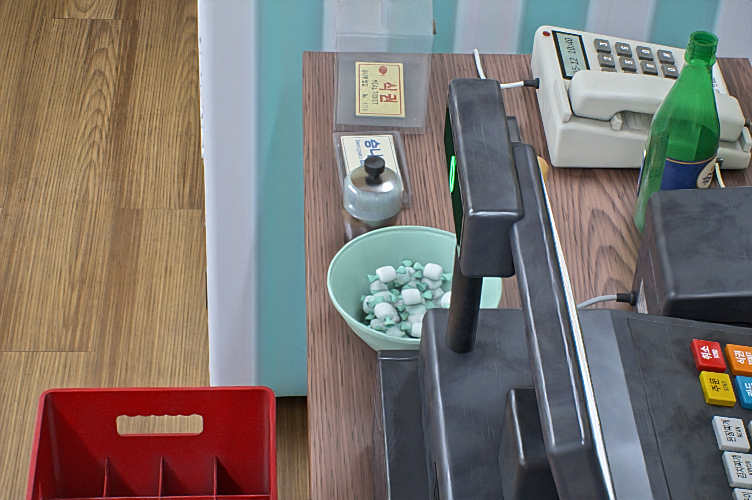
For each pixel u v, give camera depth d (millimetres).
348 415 1353
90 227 2695
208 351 2482
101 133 2896
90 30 3151
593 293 1486
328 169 1610
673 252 1341
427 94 1718
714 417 1143
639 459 1103
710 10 1953
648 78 1609
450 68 1758
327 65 1752
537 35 1719
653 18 1953
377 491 1251
